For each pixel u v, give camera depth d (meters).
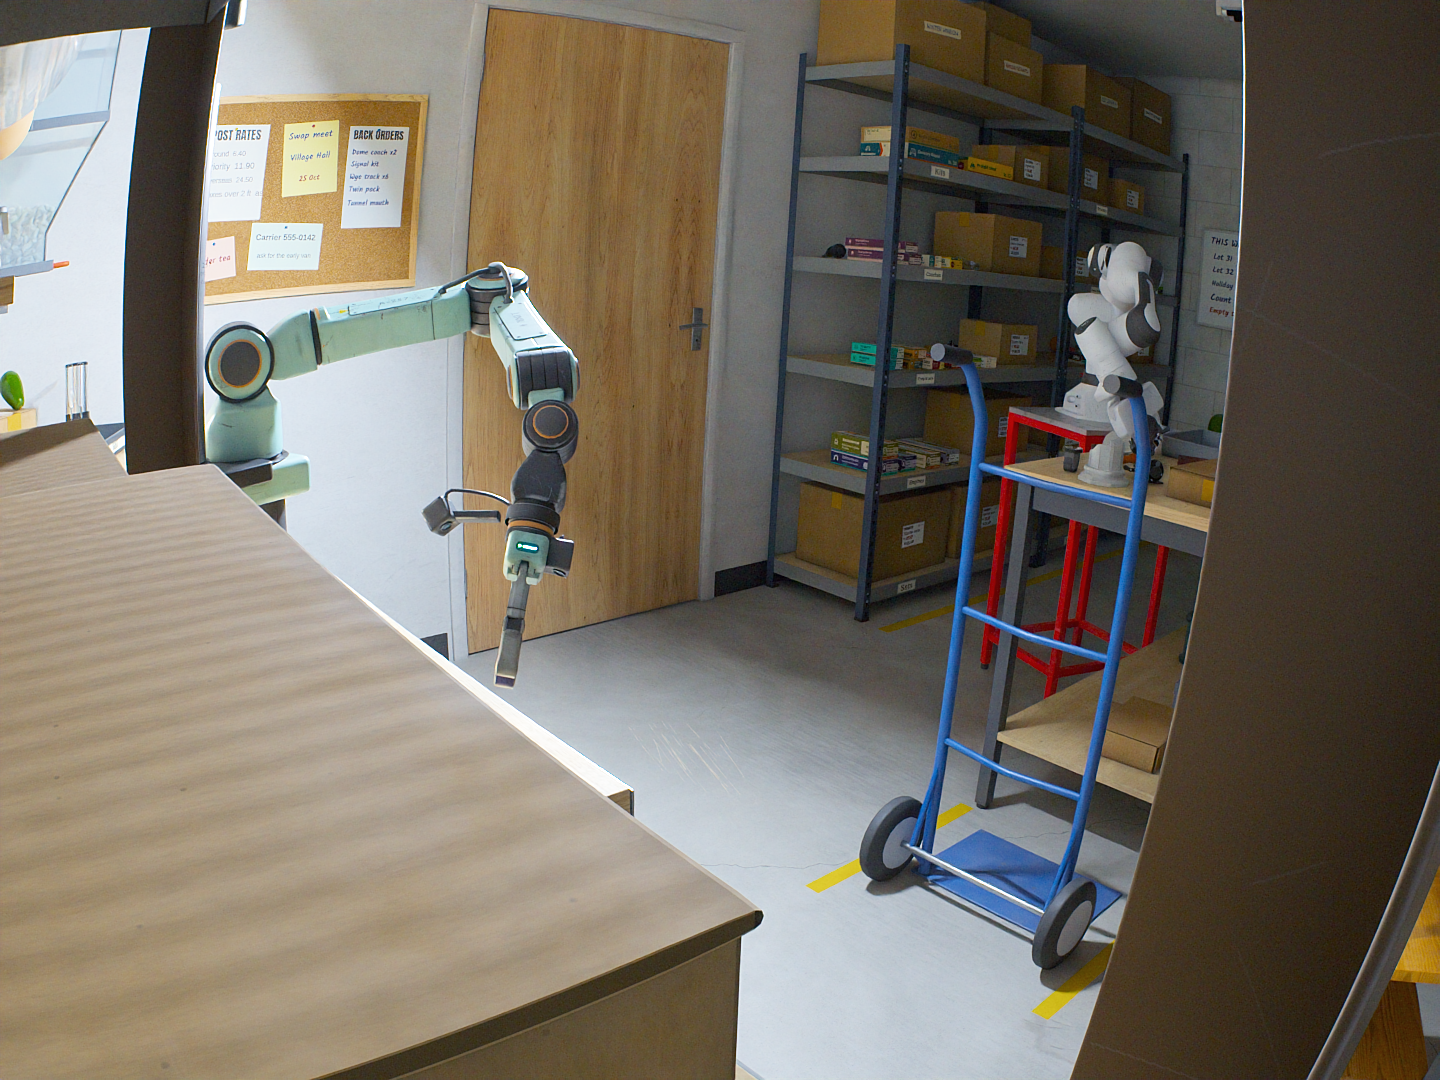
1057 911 1.839
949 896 2.172
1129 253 2.533
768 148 3.556
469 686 0.930
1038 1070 1.630
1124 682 2.808
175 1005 0.057
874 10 3.262
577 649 3.378
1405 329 0.080
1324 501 0.090
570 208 3.070
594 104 3.006
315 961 0.065
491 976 0.067
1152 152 4.539
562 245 3.092
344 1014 0.061
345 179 2.498
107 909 0.064
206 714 0.099
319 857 0.078
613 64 3.003
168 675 0.107
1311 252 0.086
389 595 2.984
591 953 0.071
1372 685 0.089
